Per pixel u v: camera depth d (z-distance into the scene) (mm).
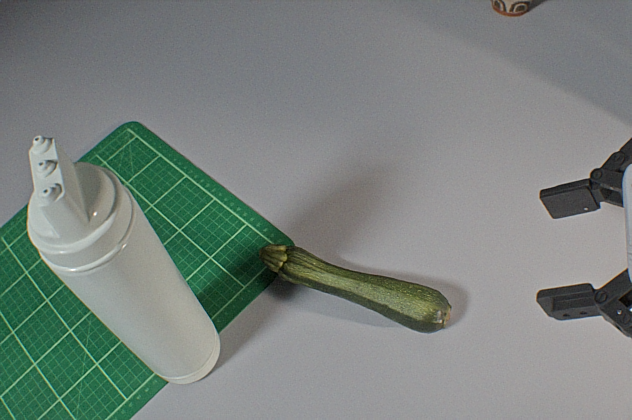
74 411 492
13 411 498
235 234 582
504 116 623
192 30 798
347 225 571
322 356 497
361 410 464
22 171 688
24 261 602
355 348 497
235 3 821
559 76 648
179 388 497
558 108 619
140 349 427
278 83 704
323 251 558
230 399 485
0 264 604
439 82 667
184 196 620
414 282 525
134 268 356
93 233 323
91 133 706
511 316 490
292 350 504
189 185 628
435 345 487
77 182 331
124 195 343
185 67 751
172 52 775
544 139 597
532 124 611
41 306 564
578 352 460
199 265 567
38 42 857
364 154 620
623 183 365
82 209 316
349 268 544
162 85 737
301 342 507
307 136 647
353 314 516
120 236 337
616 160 388
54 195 295
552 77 648
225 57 750
